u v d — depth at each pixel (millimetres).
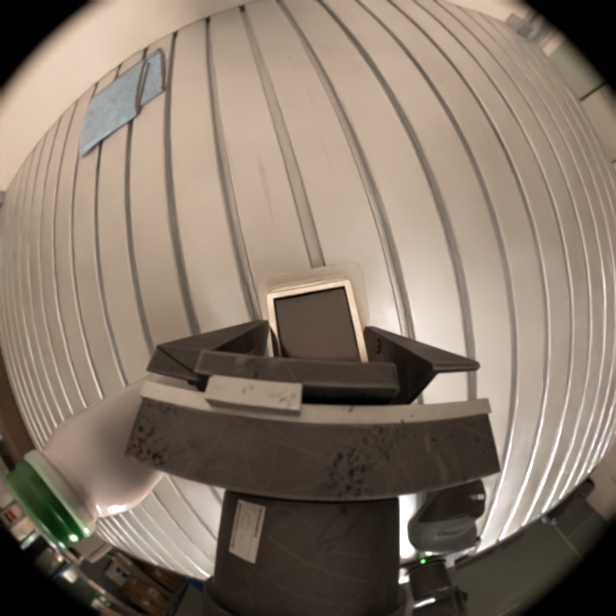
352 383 54
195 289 179
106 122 164
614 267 138
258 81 159
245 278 188
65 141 181
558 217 148
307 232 181
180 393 55
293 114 161
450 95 146
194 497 202
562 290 154
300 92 158
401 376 86
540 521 785
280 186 168
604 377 152
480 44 126
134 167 174
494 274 161
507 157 153
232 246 175
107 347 192
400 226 164
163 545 227
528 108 134
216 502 200
